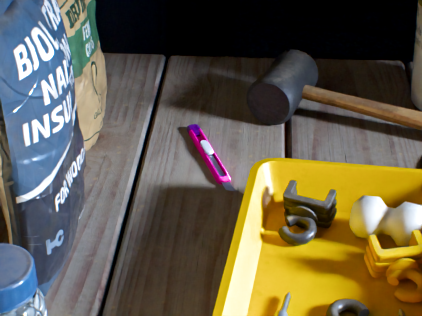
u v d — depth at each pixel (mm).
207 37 3430
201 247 848
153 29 2561
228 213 898
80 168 825
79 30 929
